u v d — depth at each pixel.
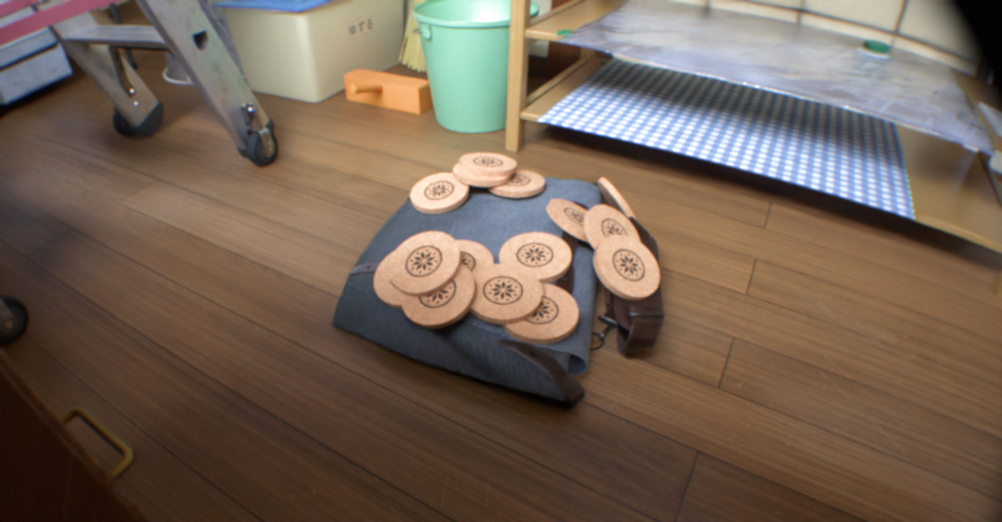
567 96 1.105
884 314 0.723
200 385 0.666
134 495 0.551
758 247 0.848
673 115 1.025
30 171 1.179
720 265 0.815
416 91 1.248
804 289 0.768
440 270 0.665
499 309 0.643
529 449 0.584
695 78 1.195
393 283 0.678
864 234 0.874
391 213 0.953
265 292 0.799
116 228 0.956
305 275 0.827
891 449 0.558
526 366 0.619
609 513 0.526
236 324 0.748
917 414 0.591
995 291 0.746
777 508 0.518
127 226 0.959
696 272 0.804
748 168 0.859
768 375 0.649
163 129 1.301
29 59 1.486
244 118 1.053
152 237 0.926
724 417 0.605
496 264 0.696
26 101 1.608
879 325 0.707
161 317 0.765
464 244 0.743
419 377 0.665
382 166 1.089
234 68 0.992
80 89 1.634
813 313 0.729
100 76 1.101
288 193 1.020
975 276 0.784
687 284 0.783
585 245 0.782
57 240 0.937
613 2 1.119
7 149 1.302
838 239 0.863
